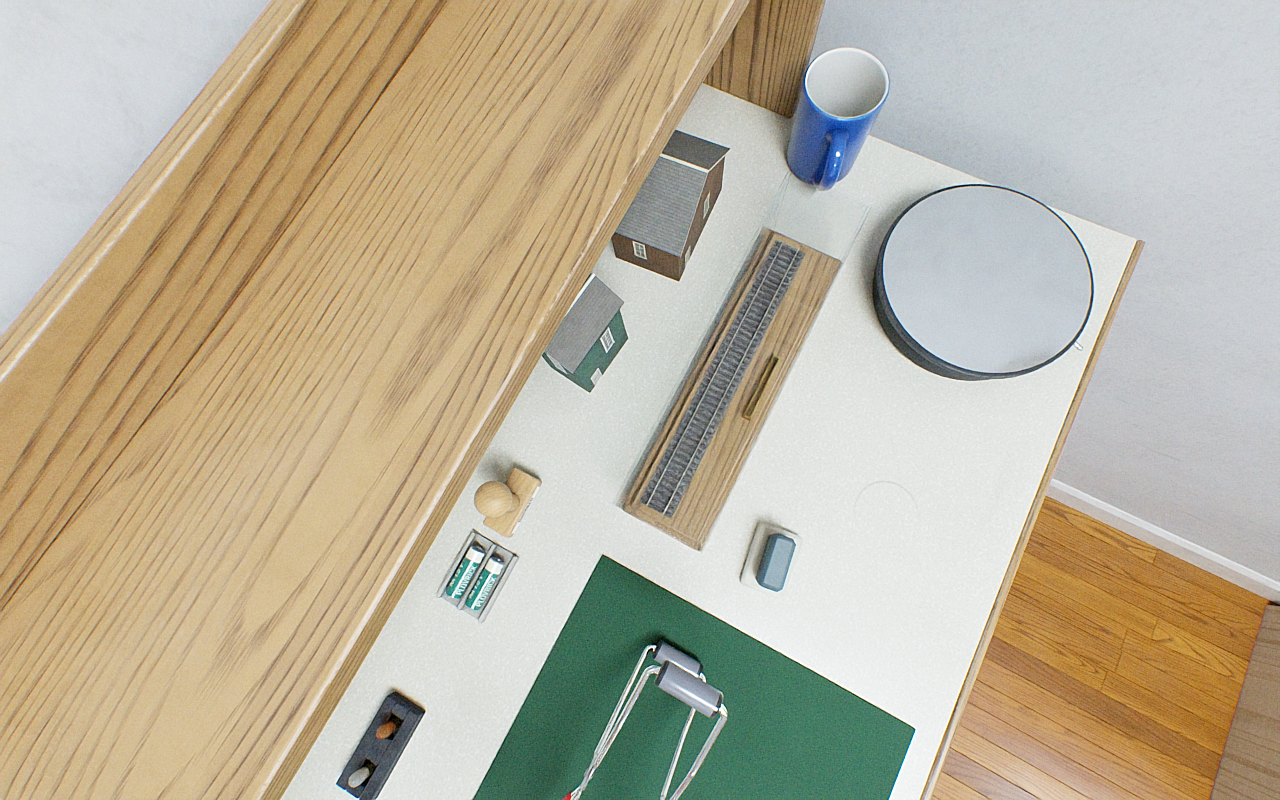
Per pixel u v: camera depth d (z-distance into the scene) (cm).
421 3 25.4
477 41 26.1
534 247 23.6
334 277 23.8
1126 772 117.0
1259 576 115.7
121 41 18.8
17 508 20.1
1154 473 98.8
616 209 24.5
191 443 22.4
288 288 23.8
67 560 21.6
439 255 23.7
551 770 44.2
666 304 52.8
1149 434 88.4
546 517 49.0
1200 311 62.0
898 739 43.4
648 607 46.6
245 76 20.2
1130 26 41.7
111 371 20.7
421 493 21.5
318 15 21.5
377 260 23.8
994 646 123.3
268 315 23.5
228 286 23.1
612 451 49.9
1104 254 51.7
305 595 20.9
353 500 21.6
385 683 46.6
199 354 23.3
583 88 25.2
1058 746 118.5
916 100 55.1
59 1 17.0
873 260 52.7
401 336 23.0
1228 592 123.5
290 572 21.1
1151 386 77.5
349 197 24.6
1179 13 39.7
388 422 22.2
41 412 19.3
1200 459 88.1
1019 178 57.4
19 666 20.8
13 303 19.3
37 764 20.1
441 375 22.5
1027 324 46.1
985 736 119.5
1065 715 119.7
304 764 45.5
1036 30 44.7
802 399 50.1
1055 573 126.0
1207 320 62.7
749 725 44.2
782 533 46.5
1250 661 120.2
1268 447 77.7
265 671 20.3
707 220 54.5
